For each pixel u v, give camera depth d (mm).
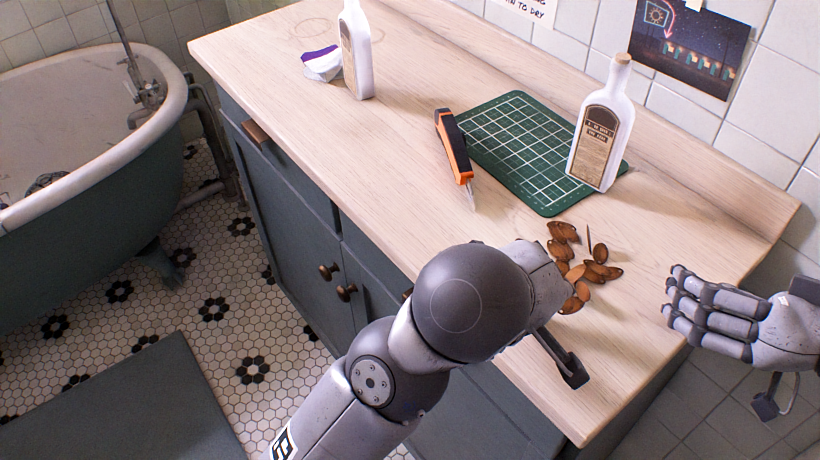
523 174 742
